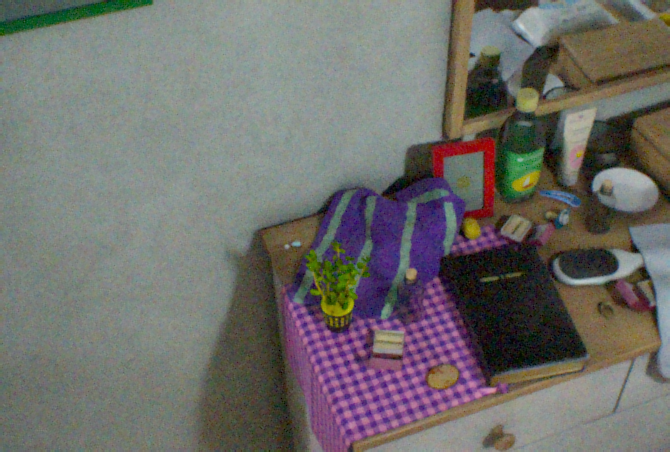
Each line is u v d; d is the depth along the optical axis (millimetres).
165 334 1585
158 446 1820
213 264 1504
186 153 1318
